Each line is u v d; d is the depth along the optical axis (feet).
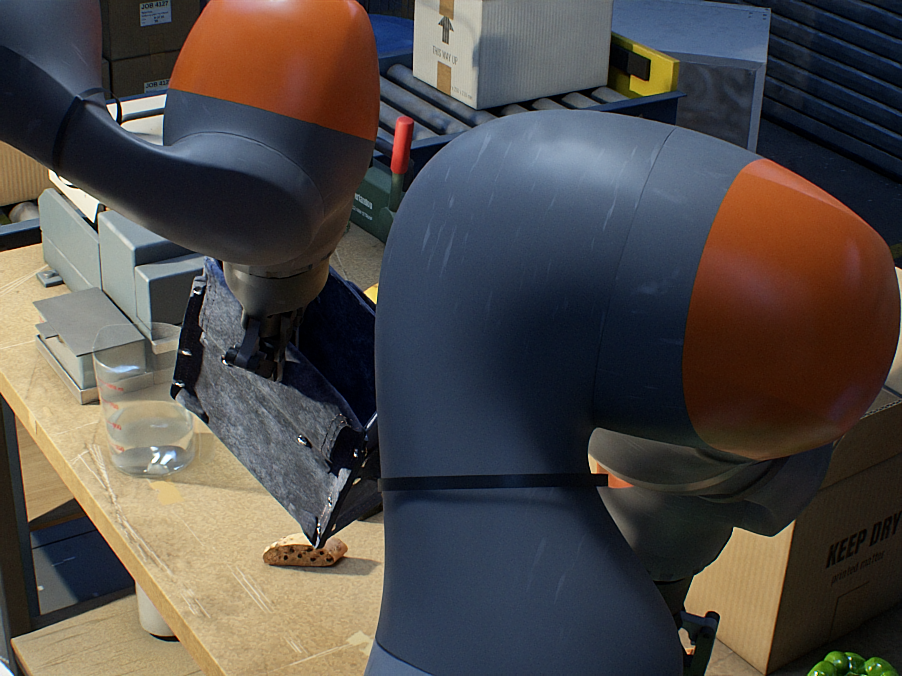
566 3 9.633
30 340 6.656
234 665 4.832
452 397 2.070
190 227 2.955
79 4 2.987
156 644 8.171
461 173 2.123
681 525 3.393
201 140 2.894
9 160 7.977
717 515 3.327
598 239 2.007
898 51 15.886
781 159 16.794
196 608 5.079
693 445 2.164
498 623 1.993
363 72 2.983
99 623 8.302
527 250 2.040
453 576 2.025
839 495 4.661
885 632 5.070
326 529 4.160
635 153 2.056
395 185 7.329
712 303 1.969
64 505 8.874
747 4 17.724
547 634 1.991
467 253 2.079
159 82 15.331
